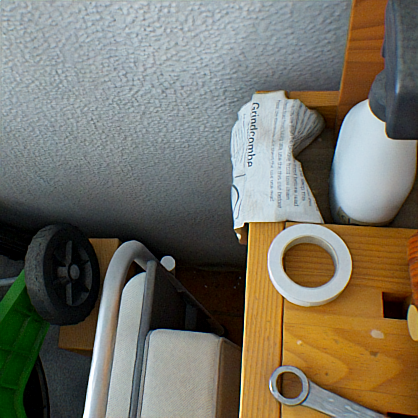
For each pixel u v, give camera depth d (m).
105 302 0.574
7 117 0.724
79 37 0.539
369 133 0.375
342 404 0.395
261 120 0.502
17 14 0.517
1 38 0.558
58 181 0.930
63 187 0.956
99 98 0.644
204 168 0.785
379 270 0.432
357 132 0.391
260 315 0.441
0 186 1.002
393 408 0.393
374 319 0.419
